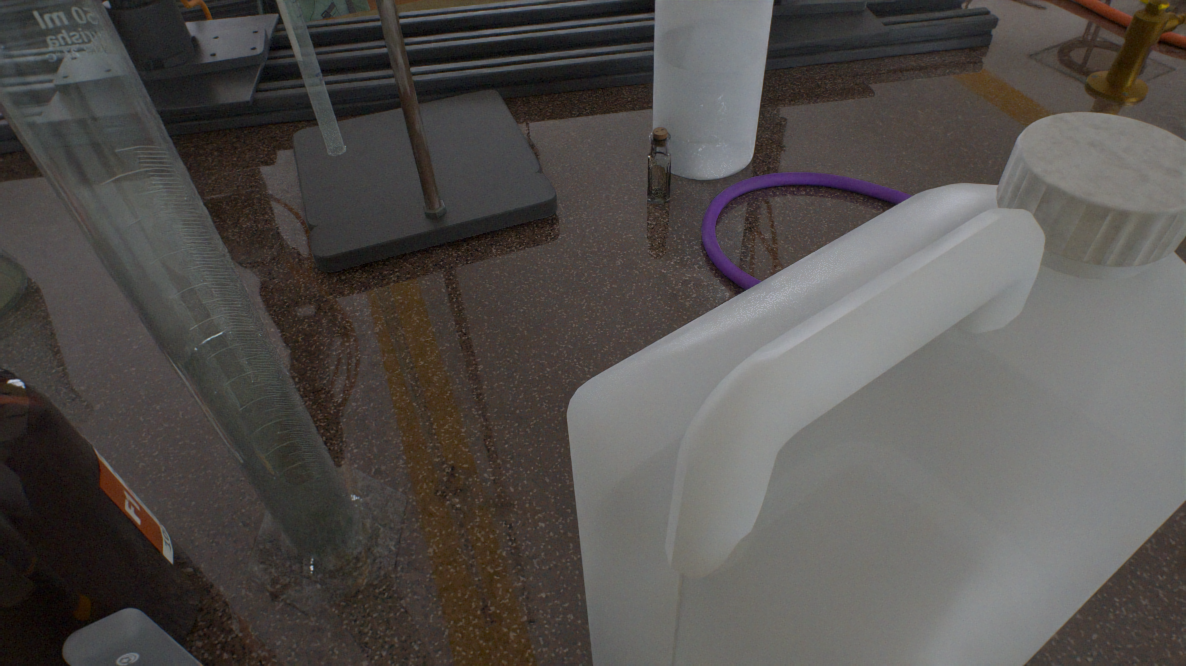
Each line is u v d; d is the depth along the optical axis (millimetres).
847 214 630
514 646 395
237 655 397
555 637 397
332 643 400
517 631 400
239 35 802
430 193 597
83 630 271
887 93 760
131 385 530
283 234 641
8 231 658
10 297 599
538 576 421
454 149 680
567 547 432
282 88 757
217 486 470
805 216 630
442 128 705
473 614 408
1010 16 866
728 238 615
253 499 462
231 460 483
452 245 622
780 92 769
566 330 551
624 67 775
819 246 604
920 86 767
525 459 475
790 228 620
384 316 568
